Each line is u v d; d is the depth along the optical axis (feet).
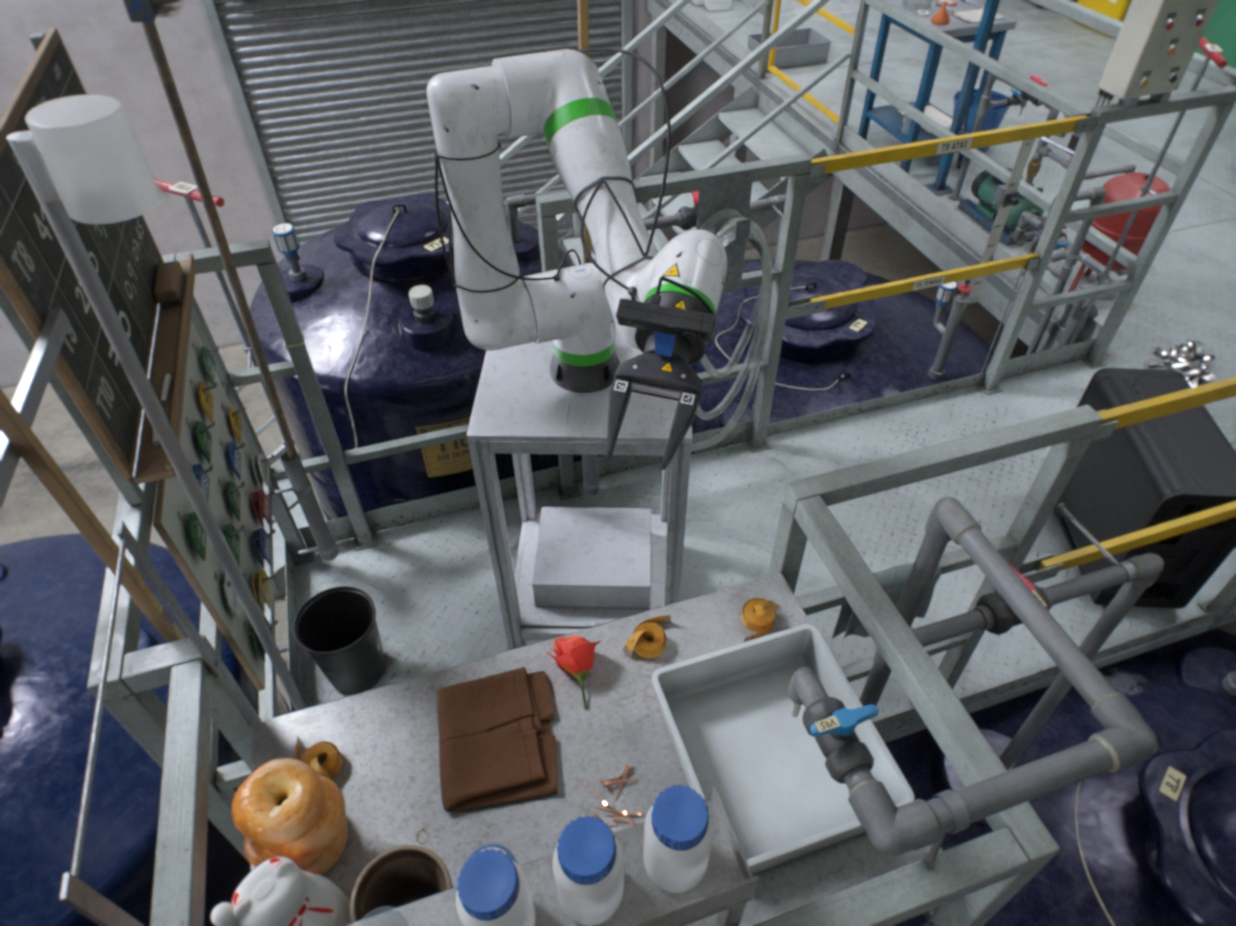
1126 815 6.318
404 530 8.402
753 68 17.652
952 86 17.015
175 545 4.260
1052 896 6.032
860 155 7.045
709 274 3.676
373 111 22.297
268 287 6.092
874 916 2.732
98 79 19.696
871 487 4.228
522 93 4.262
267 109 21.477
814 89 16.938
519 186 25.138
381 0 20.597
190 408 5.108
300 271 8.188
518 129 4.390
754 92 17.523
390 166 23.458
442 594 7.823
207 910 9.787
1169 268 11.915
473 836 3.457
